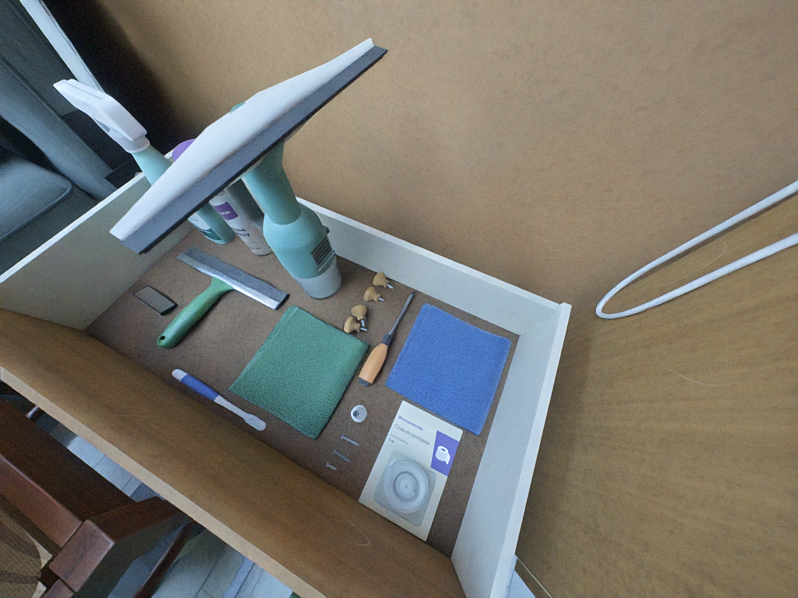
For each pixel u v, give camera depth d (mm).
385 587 210
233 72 417
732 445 179
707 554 166
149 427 257
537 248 427
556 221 371
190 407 362
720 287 239
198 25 376
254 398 394
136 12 408
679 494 195
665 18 192
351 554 229
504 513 259
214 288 462
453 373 417
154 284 483
